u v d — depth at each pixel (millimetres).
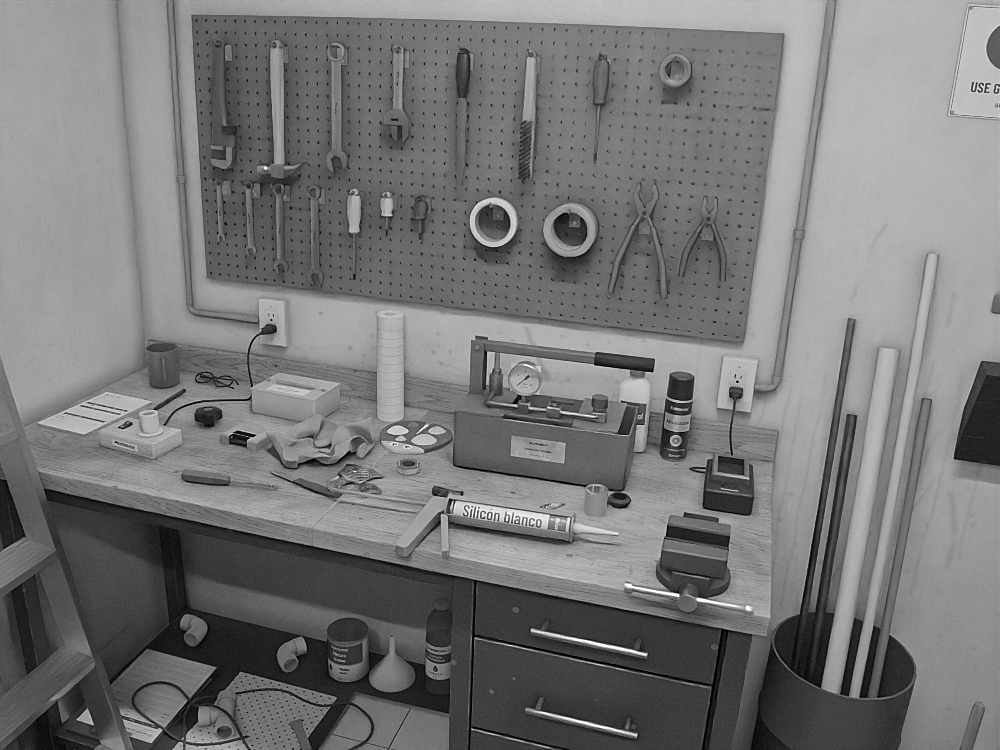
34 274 1937
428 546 1547
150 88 2103
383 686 2261
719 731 1516
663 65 1708
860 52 1650
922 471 1865
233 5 1976
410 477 1794
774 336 1866
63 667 1759
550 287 1958
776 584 2044
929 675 2006
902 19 1611
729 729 1509
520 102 1848
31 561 1669
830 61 1670
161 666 2279
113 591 2349
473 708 1655
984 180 1657
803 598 1899
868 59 1649
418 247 2017
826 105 1696
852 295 1794
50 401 2037
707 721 1619
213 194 2126
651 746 1567
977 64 1596
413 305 2084
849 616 1855
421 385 2121
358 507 1668
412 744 2064
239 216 2124
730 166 1769
